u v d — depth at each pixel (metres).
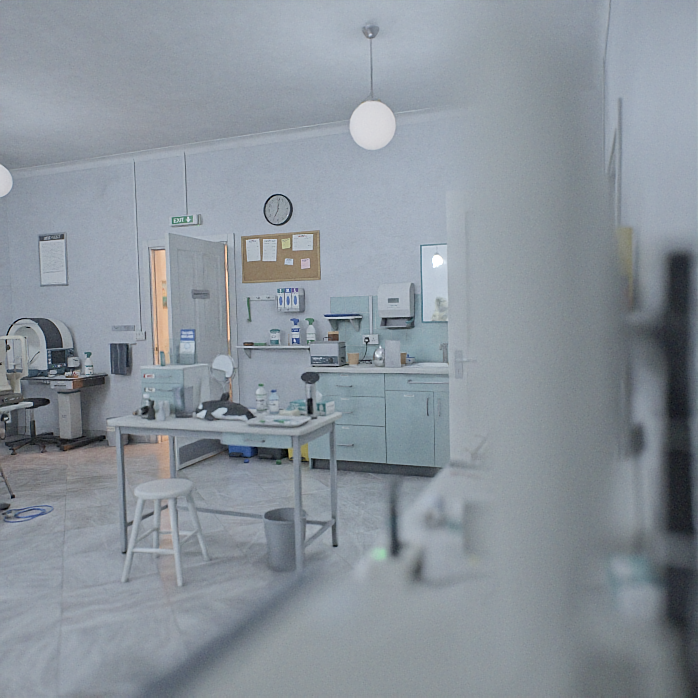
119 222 6.389
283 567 3.073
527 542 0.228
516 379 0.227
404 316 5.161
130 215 6.333
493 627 0.236
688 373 0.300
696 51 0.842
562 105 0.226
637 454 1.099
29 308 6.917
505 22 0.221
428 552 1.275
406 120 5.211
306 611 0.487
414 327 5.290
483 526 0.236
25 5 3.282
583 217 0.231
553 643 0.234
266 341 5.837
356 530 3.643
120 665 0.478
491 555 0.235
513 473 0.229
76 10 3.347
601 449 0.247
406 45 3.879
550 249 0.226
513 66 0.221
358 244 5.444
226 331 5.946
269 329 5.818
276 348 5.802
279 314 5.770
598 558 0.243
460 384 3.662
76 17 3.424
